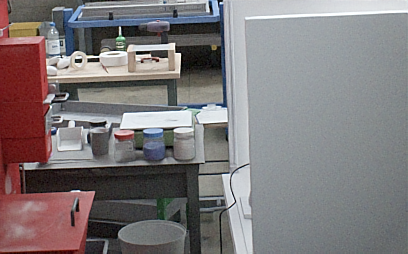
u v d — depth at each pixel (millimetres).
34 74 3419
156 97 8549
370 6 3762
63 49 9234
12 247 2779
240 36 3767
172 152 3978
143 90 8821
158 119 4116
